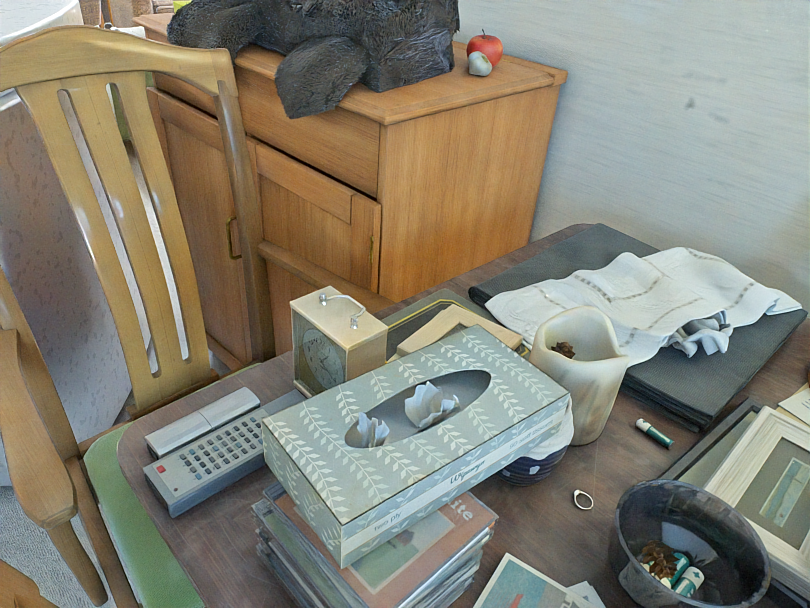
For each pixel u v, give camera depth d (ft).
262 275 3.746
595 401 2.055
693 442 2.239
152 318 3.300
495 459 1.622
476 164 3.750
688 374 2.423
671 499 1.934
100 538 2.911
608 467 2.112
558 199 4.429
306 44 3.383
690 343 2.454
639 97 3.743
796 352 2.750
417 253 3.729
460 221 3.905
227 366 6.120
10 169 3.633
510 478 1.984
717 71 3.383
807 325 2.939
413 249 3.682
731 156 3.490
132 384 3.408
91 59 2.870
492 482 2.024
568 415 1.875
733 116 3.407
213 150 4.380
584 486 2.036
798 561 1.706
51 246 4.107
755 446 2.065
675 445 2.221
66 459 3.281
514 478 1.972
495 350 1.846
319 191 3.580
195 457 1.938
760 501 1.906
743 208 3.545
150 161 3.130
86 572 2.627
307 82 3.174
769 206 3.442
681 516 1.894
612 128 3.939
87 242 2.980
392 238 3.491
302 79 3.193
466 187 3.784
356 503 1.362
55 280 4.187
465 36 4.495
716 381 2.410
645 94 3.711
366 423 1.539
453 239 3.941
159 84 4.723
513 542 1.841
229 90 3.319
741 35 3.239
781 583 1.716
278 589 1.670
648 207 3.958
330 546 1.418
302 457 1.461
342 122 3.307
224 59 3.264
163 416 2.168
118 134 3.018
